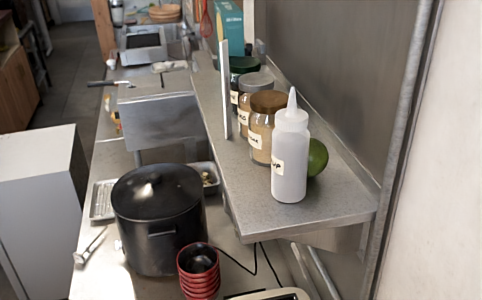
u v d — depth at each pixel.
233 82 0.905
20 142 2.091
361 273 0.779
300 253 1.172
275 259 1.299
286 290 0.968
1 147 2.054
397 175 0.602
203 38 2.596
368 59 0.635
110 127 2.103
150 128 1.639
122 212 1.131
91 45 6.363
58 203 1.935
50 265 2.113
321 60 0.818
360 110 0.686
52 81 5.110
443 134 0.497
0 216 1.886
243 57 0.915
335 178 0.727
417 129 0.547
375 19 0.599
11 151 2.017
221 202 1.552
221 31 1.049
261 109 0.703
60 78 5.189
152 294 1.199
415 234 0.589
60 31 7.143
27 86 4.058
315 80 0.865
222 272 1.261
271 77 0.808
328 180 0.722
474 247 0.473
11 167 1.892
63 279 2.186
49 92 4.810
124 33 3.608
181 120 1.651
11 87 3.621
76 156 2.100
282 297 0.950
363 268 0.766
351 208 0.656
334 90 0.777
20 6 4.284
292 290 0.967
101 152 1.894
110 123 2.141
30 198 1.881
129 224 1.129
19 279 2.123
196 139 1.713
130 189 1.195
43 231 1.993
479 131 0.439
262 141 0.739
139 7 4.930
